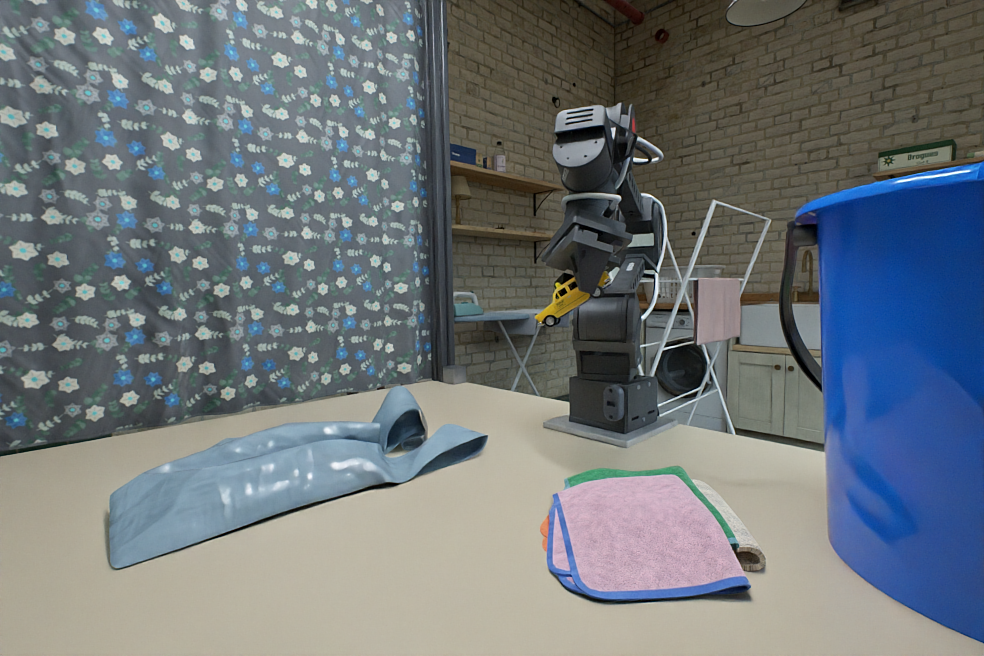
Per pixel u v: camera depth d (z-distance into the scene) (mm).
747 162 3610
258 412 840
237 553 384
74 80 680
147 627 300
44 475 560
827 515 388
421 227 1106
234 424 765
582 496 406
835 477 362
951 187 265
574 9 3913
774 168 3485
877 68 3038
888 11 2984
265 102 866
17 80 649
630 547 346
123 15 720
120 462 600
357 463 509
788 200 3435
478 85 3224
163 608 318
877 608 306
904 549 304
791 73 3372
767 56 3470
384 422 624
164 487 436
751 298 3628
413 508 458
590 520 373
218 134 806
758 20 2567
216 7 796
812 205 342
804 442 2974
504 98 3398
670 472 453
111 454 631
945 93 2824
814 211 372
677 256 4042
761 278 3593
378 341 1035
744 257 3666
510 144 3456
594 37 4114
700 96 3822
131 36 726
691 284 3792
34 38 657
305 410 848
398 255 1061
